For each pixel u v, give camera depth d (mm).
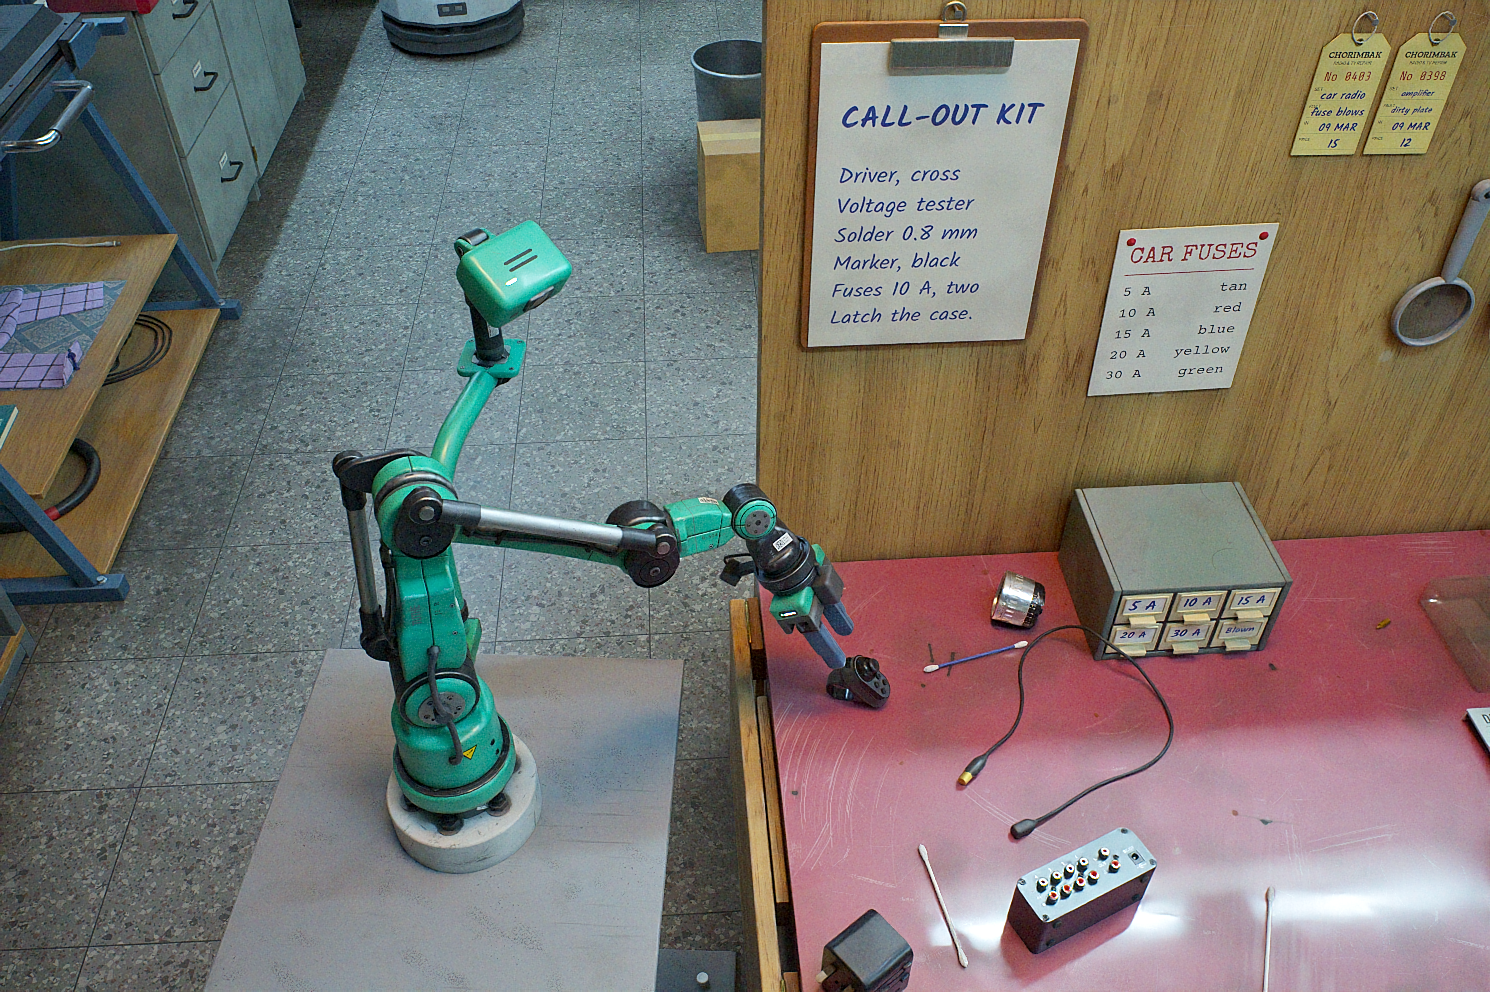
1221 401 1264
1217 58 1012
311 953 1098
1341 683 1253
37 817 2088
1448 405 1292
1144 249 1129
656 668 1348
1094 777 1167
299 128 4025
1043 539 1381
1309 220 1124
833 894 1074
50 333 2699
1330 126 1058
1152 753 1188
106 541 2533
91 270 2894
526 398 2965
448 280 3348
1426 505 1392
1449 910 1064
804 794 1151
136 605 2455
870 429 1254
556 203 3664
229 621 2427
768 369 1194
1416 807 1142
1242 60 1015
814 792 1152
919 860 1100
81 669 2331
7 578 2455
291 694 2294
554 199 3682
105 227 3163
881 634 1298
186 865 2025
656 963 1097
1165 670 1265
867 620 1313
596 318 3218
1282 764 1179
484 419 2904
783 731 1204
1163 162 1074
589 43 4553
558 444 2839
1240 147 1069
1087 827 1126
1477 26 1008
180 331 3094
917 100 1012
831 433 1254
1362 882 1084
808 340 1166
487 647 2385
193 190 3126
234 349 3105
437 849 1133
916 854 1104
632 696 1319
